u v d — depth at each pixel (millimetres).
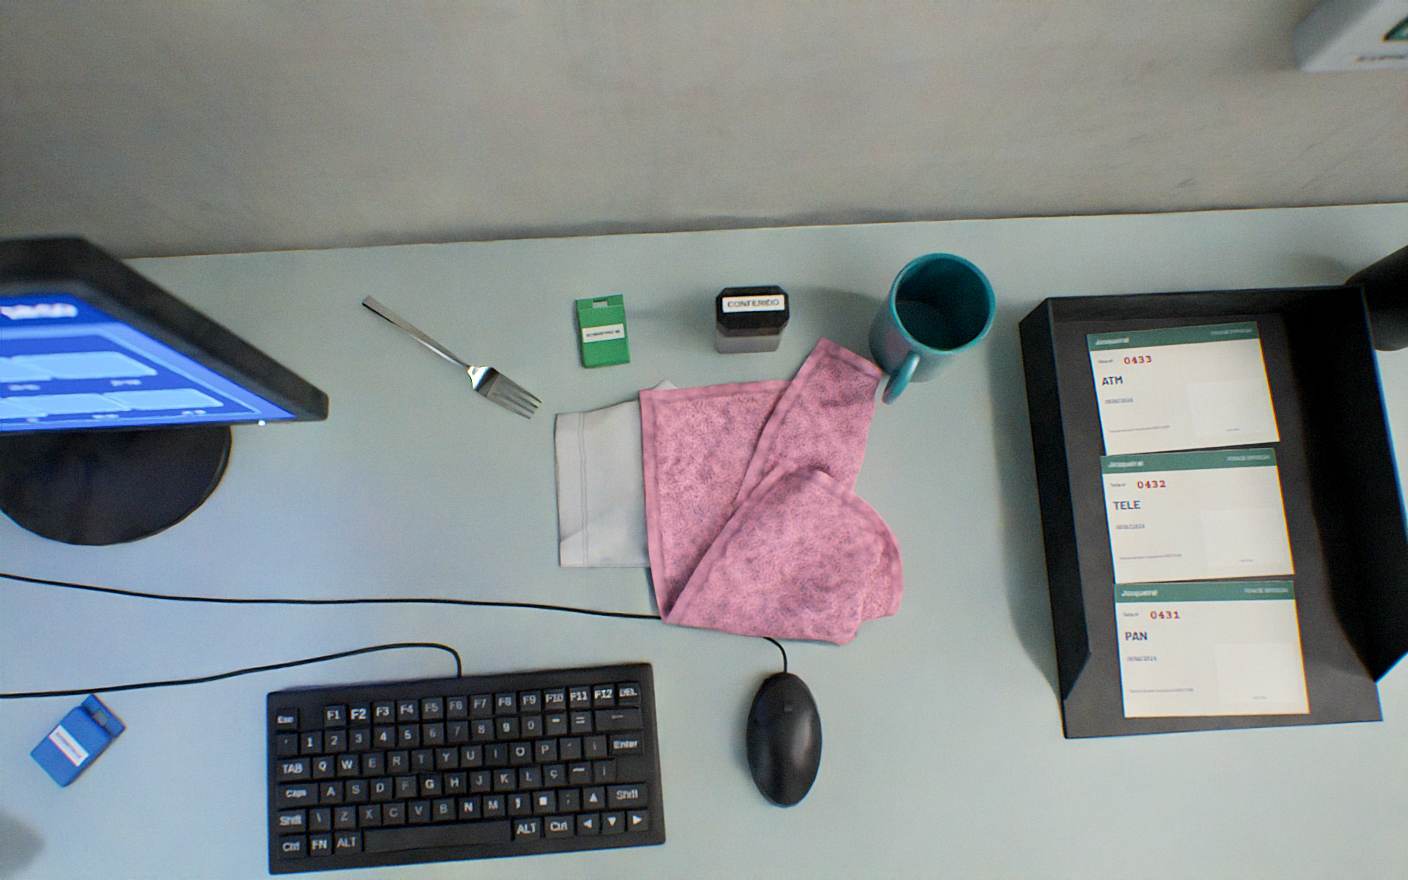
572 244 769
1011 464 737
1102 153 694
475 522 728
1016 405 745
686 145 656
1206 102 628
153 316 426
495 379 746
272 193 693
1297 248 770
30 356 466
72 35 502
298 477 734
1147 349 749
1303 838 686
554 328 756
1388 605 684
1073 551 670
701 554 714
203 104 573
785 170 700
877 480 734
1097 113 636
